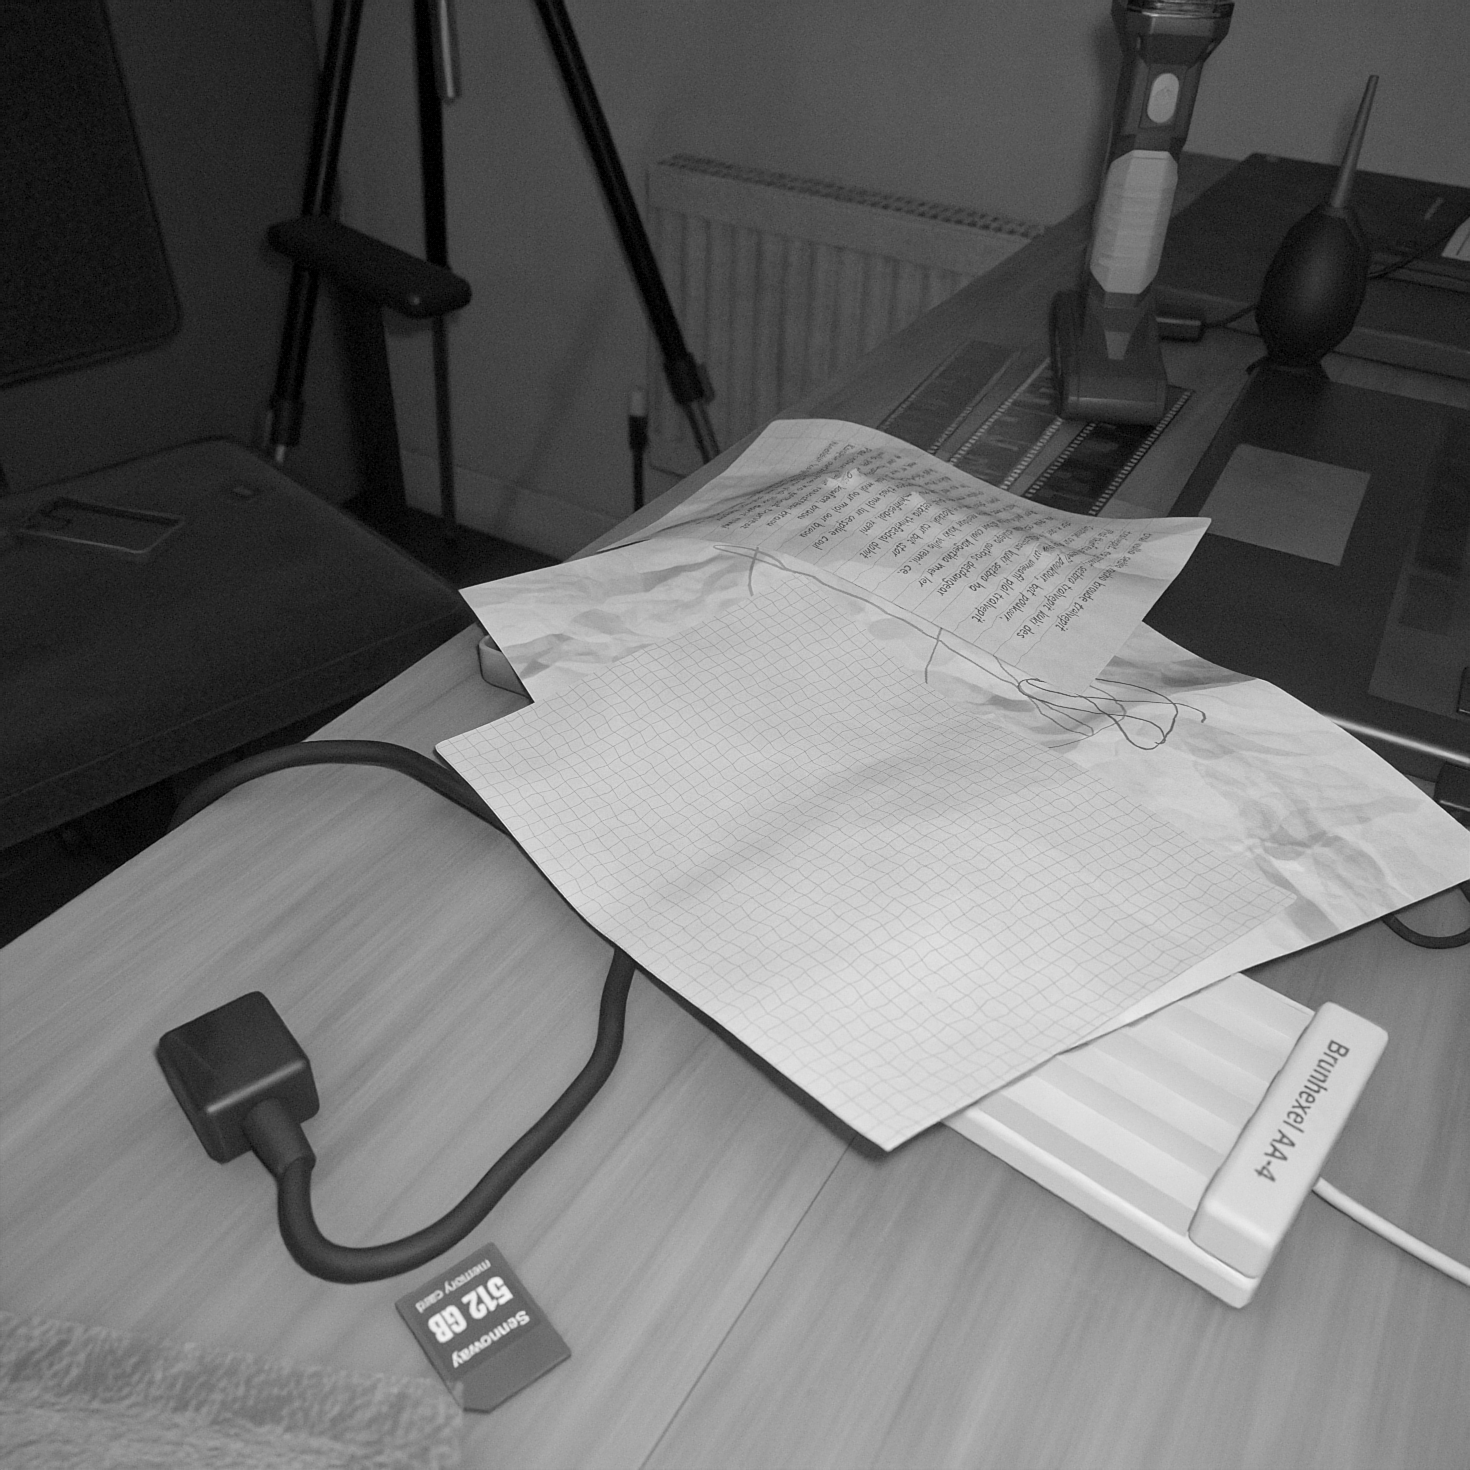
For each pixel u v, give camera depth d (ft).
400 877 1.289
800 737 1.392
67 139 3.617
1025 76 4.392
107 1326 0.924
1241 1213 0.918
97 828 4.494
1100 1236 1.003
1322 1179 1.013
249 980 1.179
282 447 4.350
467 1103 1.082
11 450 5.223
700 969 1.116
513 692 1.532
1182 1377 0.918
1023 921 1.127
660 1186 1.026
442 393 5.861
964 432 2.138
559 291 5.849
